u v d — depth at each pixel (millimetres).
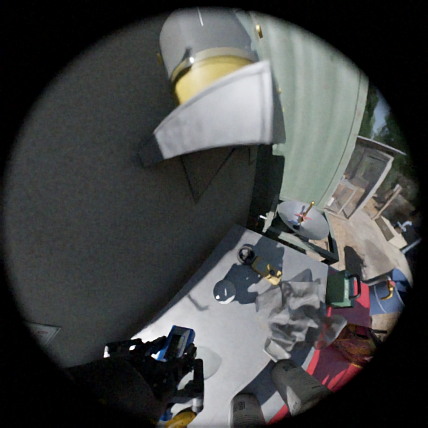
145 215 170
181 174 201
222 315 183
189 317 187
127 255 160
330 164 291
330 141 221
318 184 423
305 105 190
